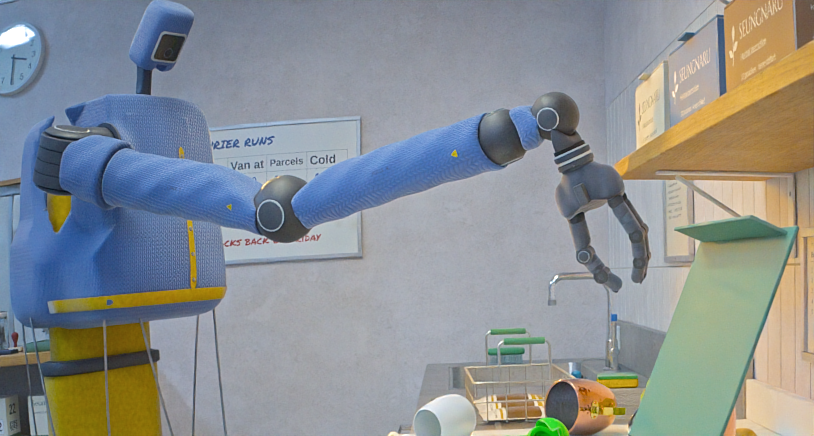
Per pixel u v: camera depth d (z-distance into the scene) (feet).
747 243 2.433
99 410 6.462
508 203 10.442
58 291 5.831
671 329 2.843
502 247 10.504
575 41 10.280
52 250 5.850
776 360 5.294
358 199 5.067
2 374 9.737
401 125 10.128
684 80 3.948
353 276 10.293
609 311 9.143
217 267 6.591
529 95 10.297
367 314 10.378
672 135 3.821
